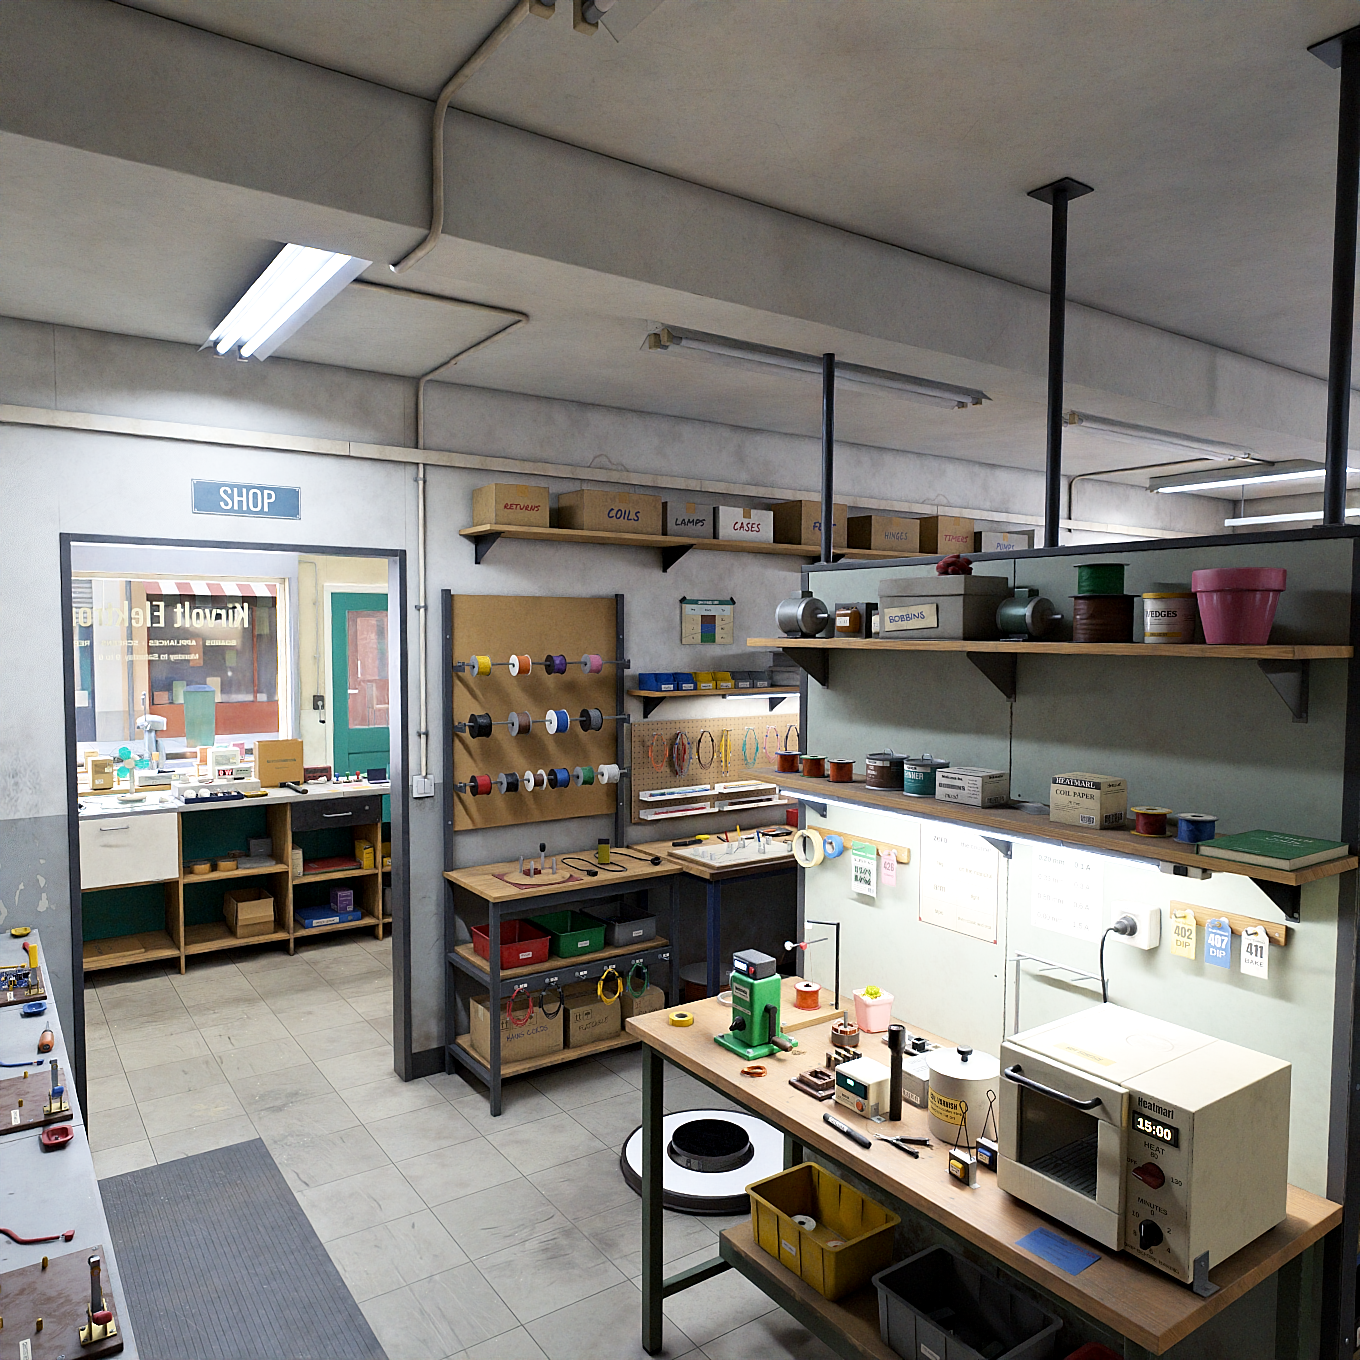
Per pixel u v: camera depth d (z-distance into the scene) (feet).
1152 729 6.553
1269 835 5.817
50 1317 4.717
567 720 14.031
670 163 7.057
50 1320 4.697
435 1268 9.570
